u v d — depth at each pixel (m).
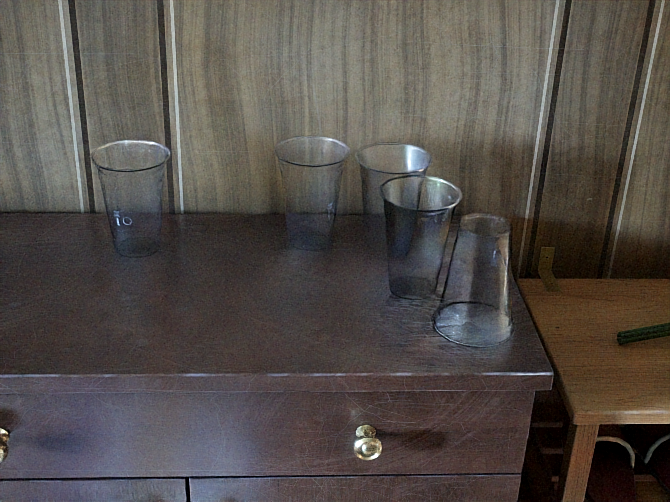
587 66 1.251
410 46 1.225
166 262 1.185
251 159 1.290
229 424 1.032
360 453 1.025
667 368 1.195
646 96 1.276
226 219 1.293
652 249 1.392
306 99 1.252
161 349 1.021
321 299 1.120
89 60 1.212
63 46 1.201
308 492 1.085
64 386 0.981
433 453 1.067
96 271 1.160
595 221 1.365
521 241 1.374
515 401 1.038
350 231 1.274
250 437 1.042
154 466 1.055
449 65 1.240
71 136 1.260
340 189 1.318
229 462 1.058
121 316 1.074
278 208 1.328
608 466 1.343
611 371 1.185
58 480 1.058
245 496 1.083
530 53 1.238
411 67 1.239
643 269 1.408
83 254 1.195
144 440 1.036
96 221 1.275
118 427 1.026
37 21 1.184
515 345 1.050
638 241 1.385
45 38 1.195
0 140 1.257
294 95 1.249
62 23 1.187
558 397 1.516
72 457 1.042
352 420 1.038
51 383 0.979
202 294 1.121
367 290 1.142
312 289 1.140
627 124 1.294
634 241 1.384
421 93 1.257
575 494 1.190
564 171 1.323
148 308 1.091
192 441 1.041
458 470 1.081
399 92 1.255
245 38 1.209
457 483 1.091
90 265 1.172
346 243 1.244
